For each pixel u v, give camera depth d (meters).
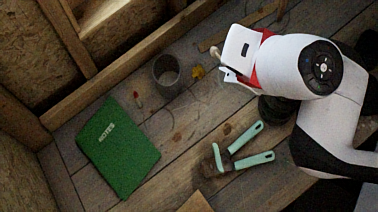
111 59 1.398
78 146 1.284
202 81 1.285
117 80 1.311
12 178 0.985
